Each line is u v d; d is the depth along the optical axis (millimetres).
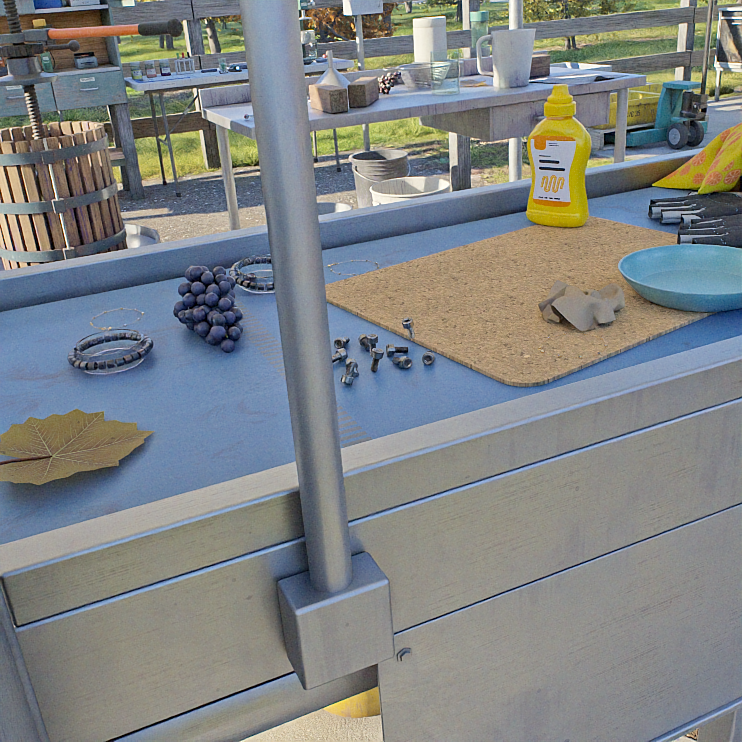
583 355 682
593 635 639
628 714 696
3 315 877
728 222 935
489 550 559
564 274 866
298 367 421
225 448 589
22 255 2400
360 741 1475
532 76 3052
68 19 5422
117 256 935
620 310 765
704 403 596
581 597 617
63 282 918
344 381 662
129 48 21928
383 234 1059
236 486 483
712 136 6276
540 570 587
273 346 752
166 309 860
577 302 725
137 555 450
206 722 563
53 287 916
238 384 684
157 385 692
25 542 446
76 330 822
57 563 432
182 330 803
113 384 700
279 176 381
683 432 598
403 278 889
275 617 504
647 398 570
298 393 428
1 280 891
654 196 1145
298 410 432
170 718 551
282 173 380
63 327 832
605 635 645
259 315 826
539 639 614
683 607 674
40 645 445
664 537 632
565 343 706
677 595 665
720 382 595
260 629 503
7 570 425
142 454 589
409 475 508
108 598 454
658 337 713
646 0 27919
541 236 995
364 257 978
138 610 463
